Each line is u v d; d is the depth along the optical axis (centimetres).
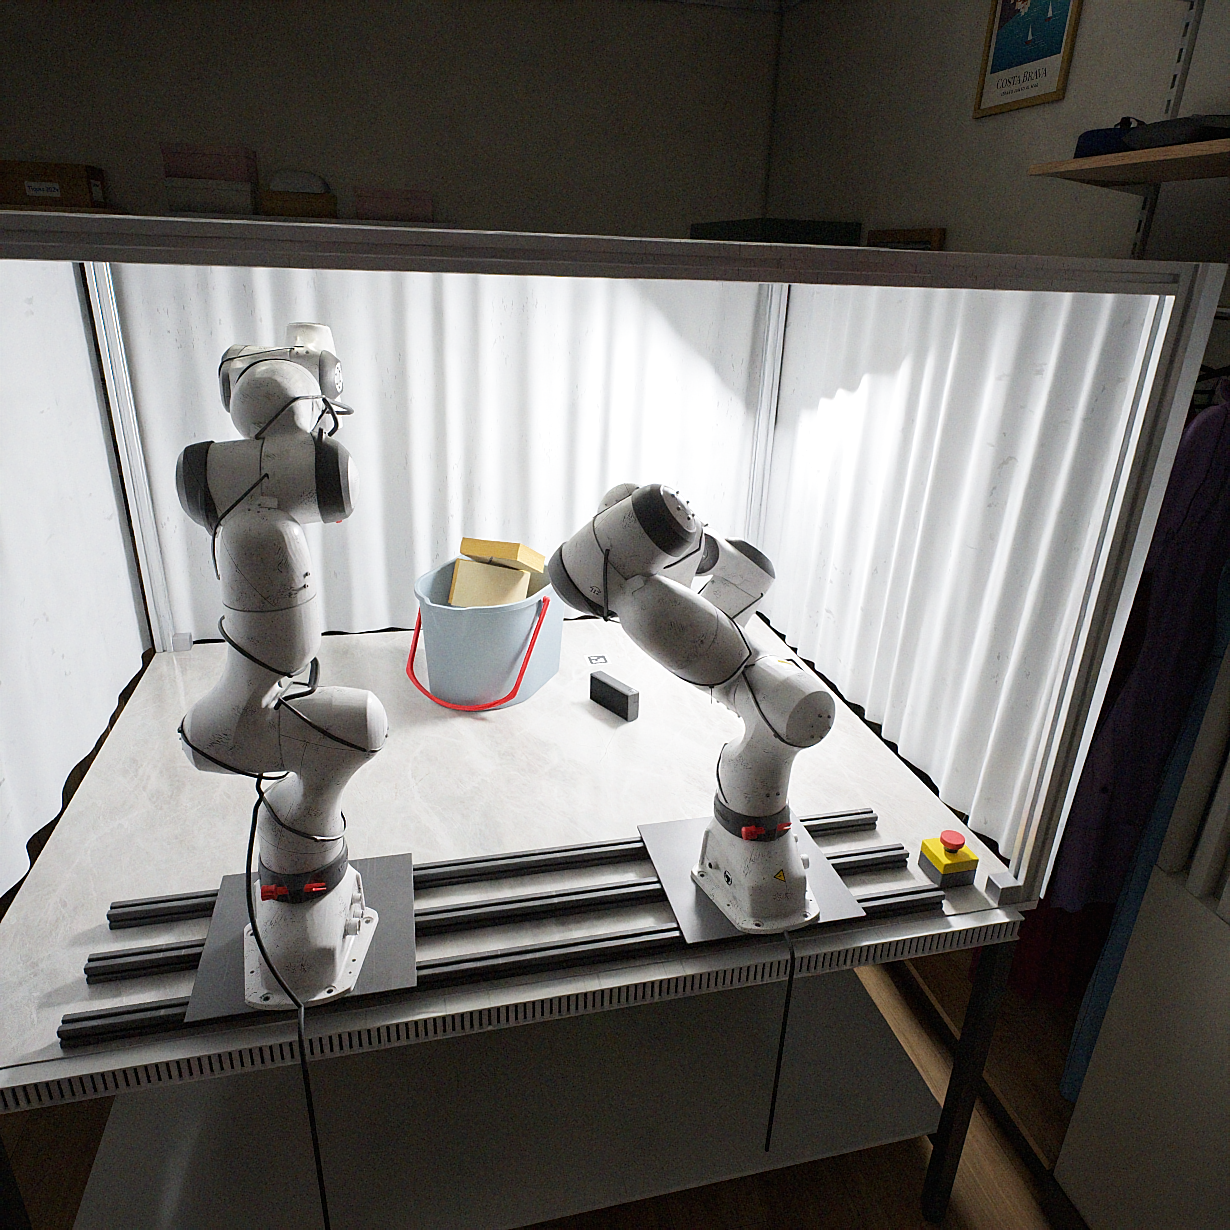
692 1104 174.1
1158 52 203.9
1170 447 118.2
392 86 381.0
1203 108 191.8
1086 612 126.0
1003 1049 202.3
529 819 161.0
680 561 130.3
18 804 147.6
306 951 115.8
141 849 149.3
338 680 209.7
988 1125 197.3
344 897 122.6
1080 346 132.1
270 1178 157.4
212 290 197.9
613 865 149.7
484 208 407.1
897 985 234.7
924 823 164.1
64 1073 109.3
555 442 231.1
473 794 167.8
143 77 360.8
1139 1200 155.4
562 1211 153.7
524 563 202.7
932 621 174.0
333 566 229.8
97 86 358.6
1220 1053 137.3
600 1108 172.5
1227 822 135.1
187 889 140.5
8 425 150.4
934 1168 172.7
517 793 168.6
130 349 198.2
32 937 129.8
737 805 134.8
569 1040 187.2
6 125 356.9
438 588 209.1
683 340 229.3
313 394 117.5
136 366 199.6
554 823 160.1
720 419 239.7
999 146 260.3
